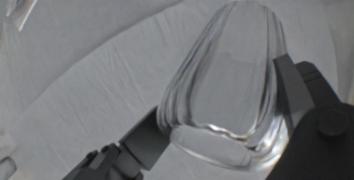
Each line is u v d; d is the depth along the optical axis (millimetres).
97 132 227
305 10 180
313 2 173
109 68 201
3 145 242
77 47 190
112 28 186
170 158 243
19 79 197
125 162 65
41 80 200
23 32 174
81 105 215
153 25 187
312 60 204
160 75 206
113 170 62
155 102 216
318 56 202
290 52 201
